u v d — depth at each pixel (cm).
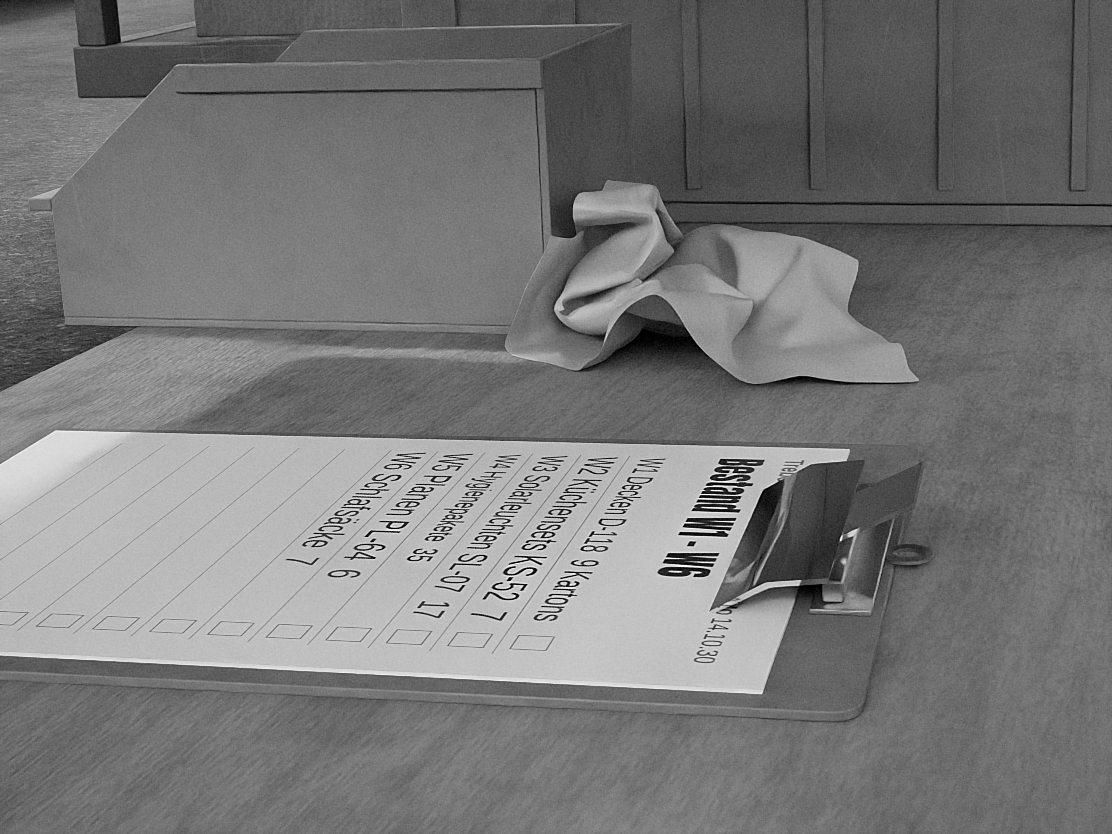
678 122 114.7
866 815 46.7
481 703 53.5
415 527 66.2
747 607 58.2
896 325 91.1
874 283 99.4
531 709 53.2
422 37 105.5
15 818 48.5
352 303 94.5
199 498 70.2
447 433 78.0
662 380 83.9
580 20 114.8
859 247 107.8
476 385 84.5
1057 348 85.9
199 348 93.0
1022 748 49.6
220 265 95.8
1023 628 56.9
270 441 76.5
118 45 183.8
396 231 92.9
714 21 112.6
